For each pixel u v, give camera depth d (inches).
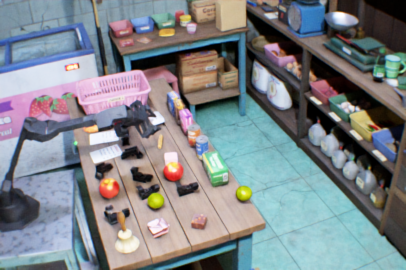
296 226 104.12
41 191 74.00
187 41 124.35
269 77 142.19
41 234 65.67
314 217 106.14
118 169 74.95
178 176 70.56
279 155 127.12
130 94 86.99
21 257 62.37
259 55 140.20
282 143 131.80
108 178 69.15
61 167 127.57
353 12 118.30
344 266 93.20
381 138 98.37
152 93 95.98
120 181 72.32
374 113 106.23
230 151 129.92
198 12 130.79
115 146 80.32
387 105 87.23
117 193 68.74
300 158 125.44
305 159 124.94
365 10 113.18
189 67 136.93
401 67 99.25
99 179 72.57
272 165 123.57
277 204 110.70
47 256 63.28
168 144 80.18
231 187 69.79
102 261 98.21
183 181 71.58
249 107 149.51
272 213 108.21
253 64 150.63
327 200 110.70
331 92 118.64
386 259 93.65
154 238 61.73
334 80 119.65
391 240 95.26
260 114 145.58
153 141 81.18
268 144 131.77
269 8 134.04
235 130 138.70
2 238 65.09
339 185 113.33
